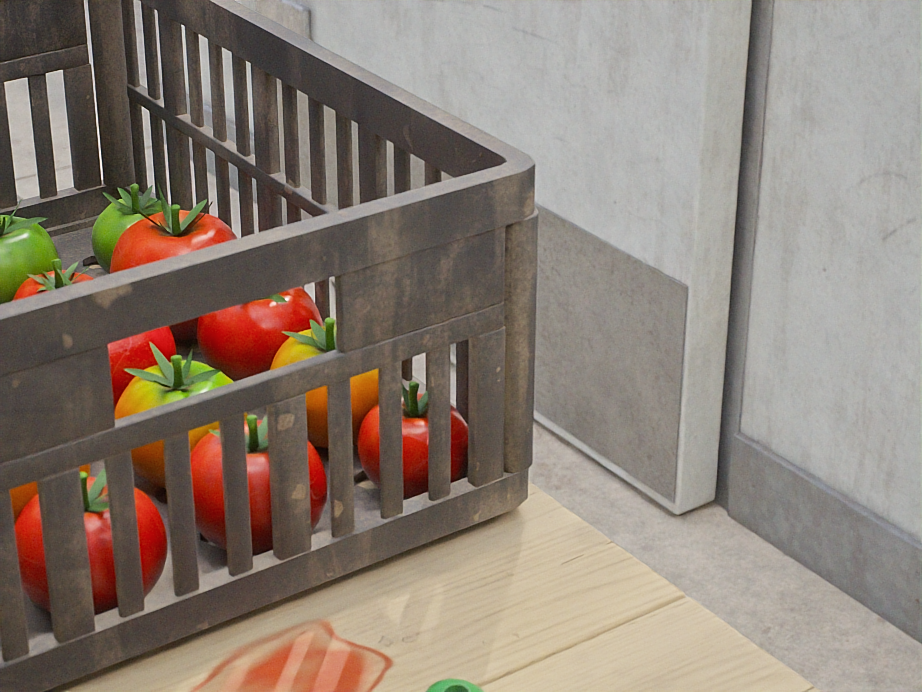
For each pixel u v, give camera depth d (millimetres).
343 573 844
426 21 2651
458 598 843
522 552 874
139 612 790
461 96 2631
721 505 2531
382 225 782
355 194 2928
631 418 2506
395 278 798
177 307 741
